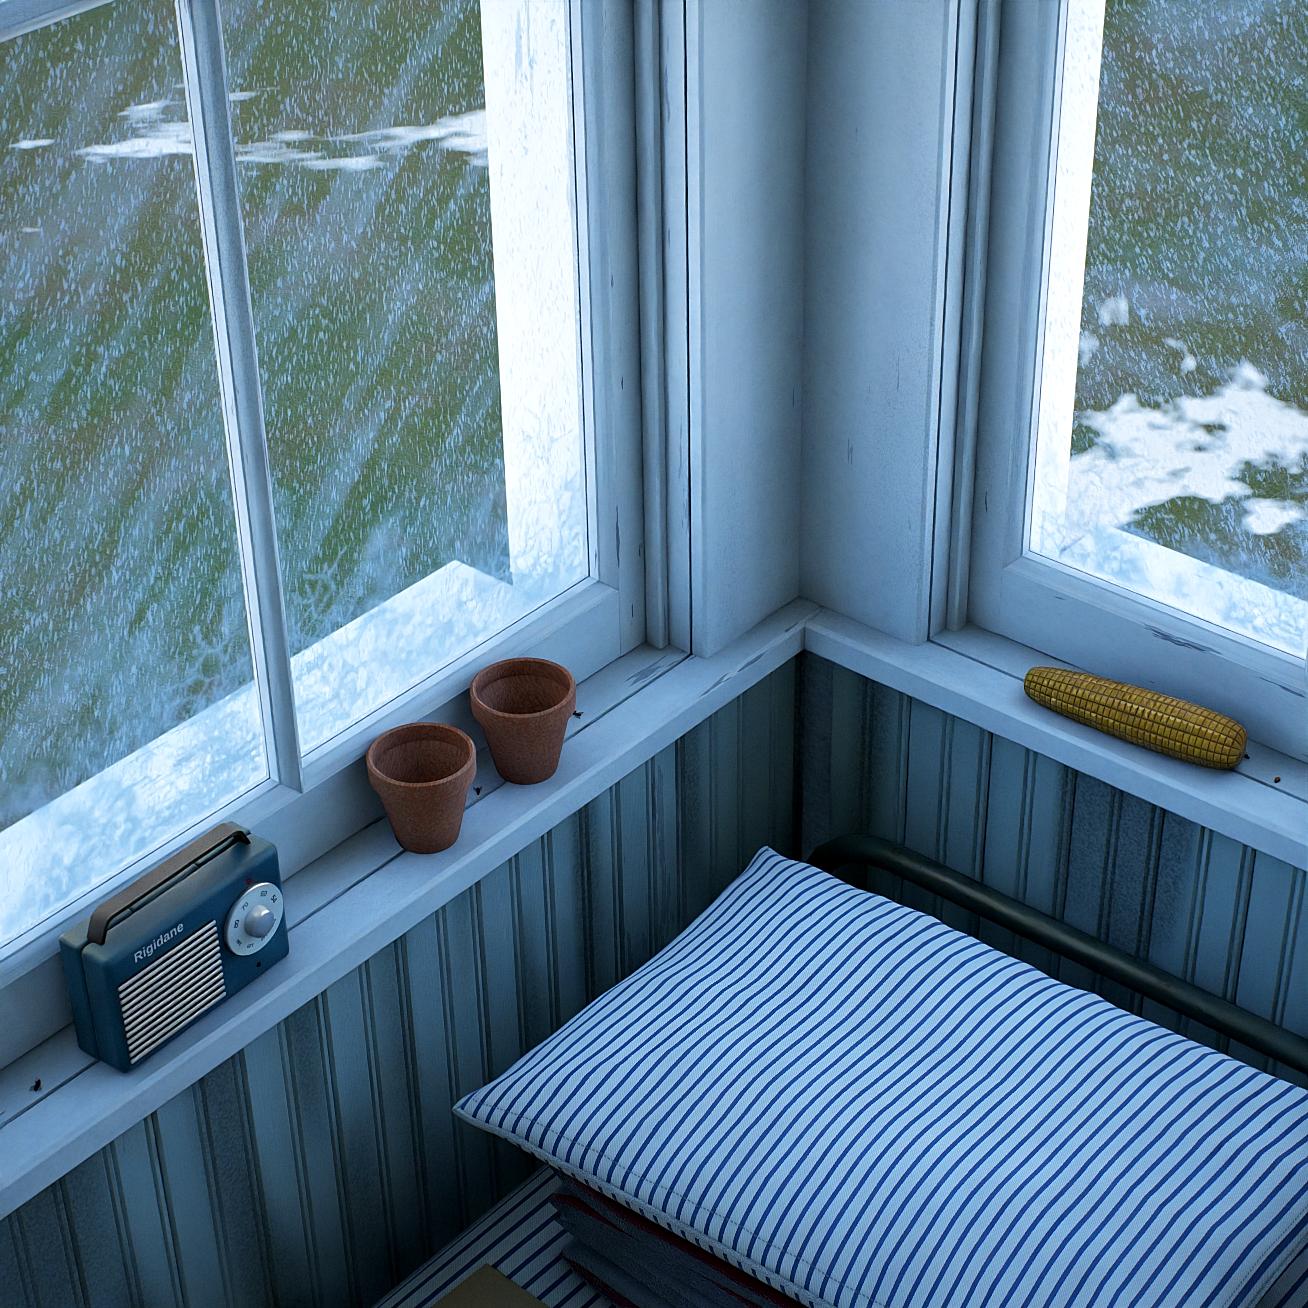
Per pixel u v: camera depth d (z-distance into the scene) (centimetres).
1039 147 197.0
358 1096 203.7
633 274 202.1
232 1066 190.7
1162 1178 180.2
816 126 202.3
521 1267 202.3
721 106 193.8
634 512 213.4
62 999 181.5
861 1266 176.4
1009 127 197.4
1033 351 206.7
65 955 175.8
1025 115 196.0
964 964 198.7
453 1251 204.6
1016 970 199.3
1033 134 196.5
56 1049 181.0
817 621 223.4
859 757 231.4
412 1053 207.7
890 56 194.7
